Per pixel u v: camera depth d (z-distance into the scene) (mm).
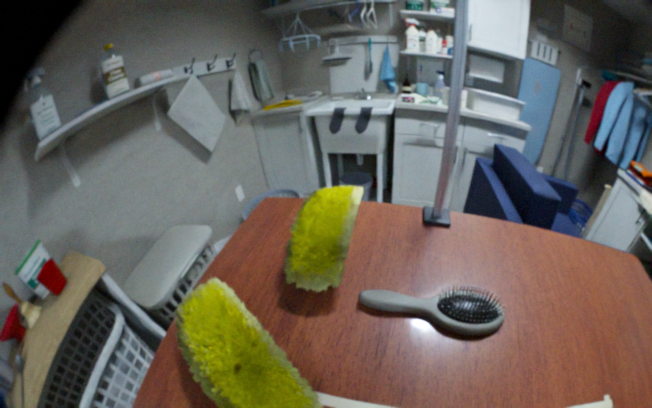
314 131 1569
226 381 203
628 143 879
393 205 547
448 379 277
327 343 318
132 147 579
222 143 1184
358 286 386
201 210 1150
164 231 896
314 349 312
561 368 262
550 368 265
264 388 219
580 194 1814
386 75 1426
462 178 1532
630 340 260
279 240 471
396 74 1483
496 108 1123
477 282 385
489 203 1025
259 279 400
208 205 1202
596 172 1538
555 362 270
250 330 246
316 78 1581
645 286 344
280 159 1650
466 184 1567
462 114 1170
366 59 1411
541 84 1144
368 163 2189
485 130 1227
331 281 348
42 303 204
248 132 1408
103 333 538
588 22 518
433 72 1413
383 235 472
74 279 267
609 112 814
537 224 776
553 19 685
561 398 230
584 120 1251
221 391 199
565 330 304
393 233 476
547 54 930
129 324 665
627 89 583
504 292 368
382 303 340
